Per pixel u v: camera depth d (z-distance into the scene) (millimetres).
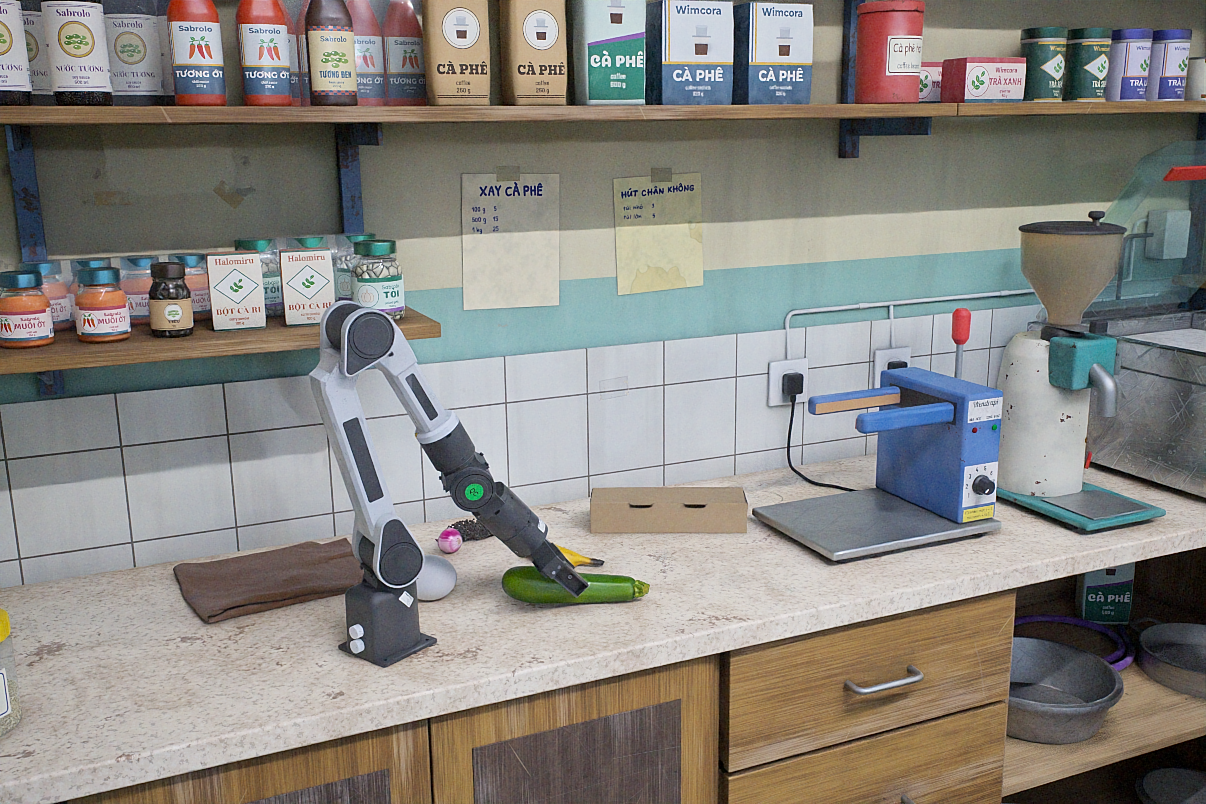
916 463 1839
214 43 1412
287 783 1283
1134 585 2577
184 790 1236
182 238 1652
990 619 1684
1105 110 1958
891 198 2148
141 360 1405
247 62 1438
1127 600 2376
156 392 1670
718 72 1694
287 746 1258
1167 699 2086
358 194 1715
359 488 1347
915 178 2161
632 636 1449
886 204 2146
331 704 1288
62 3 1330
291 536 1797
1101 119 2319
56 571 1665
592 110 1578
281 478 1771
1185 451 1932
